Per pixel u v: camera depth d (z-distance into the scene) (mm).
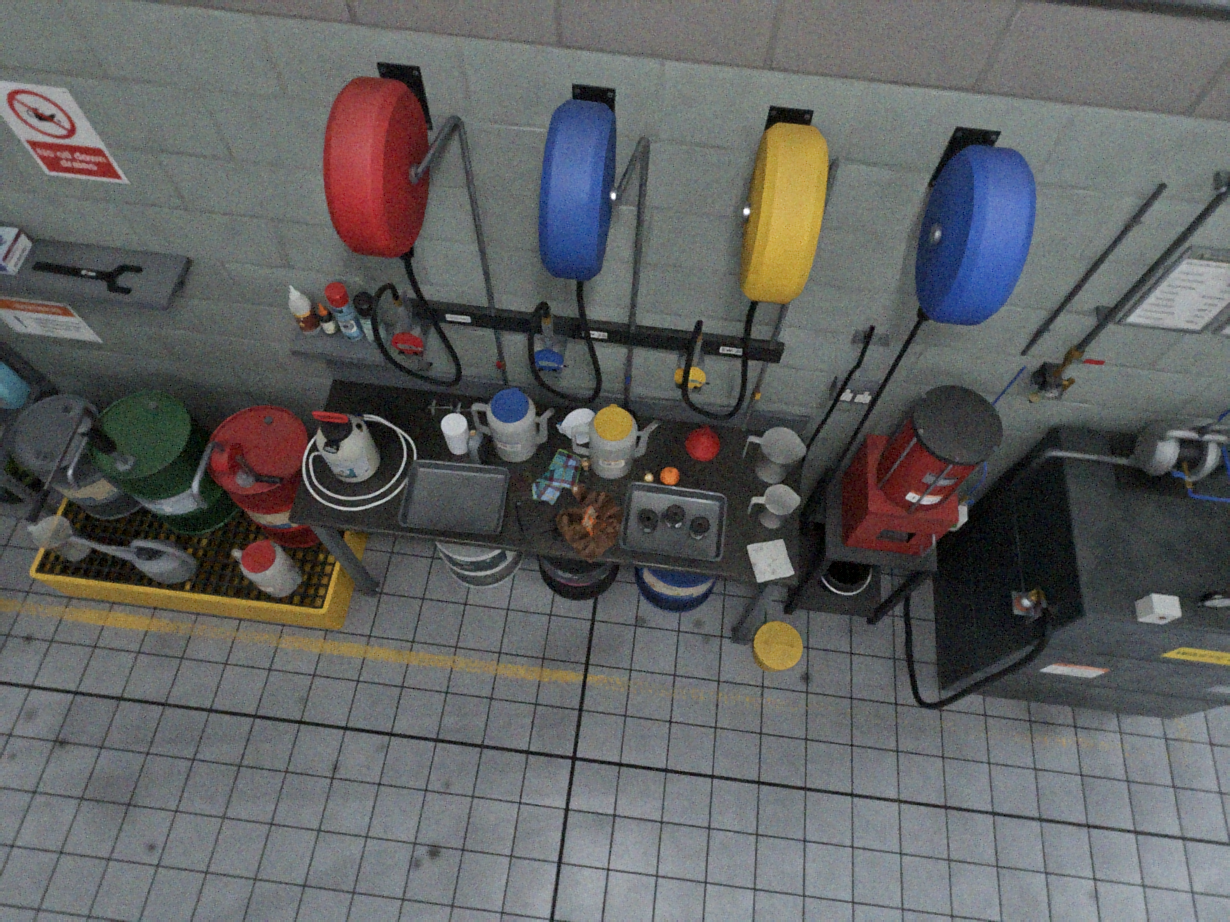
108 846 3260
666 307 2564
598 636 3705
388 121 1690
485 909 3205
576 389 3042
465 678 3602
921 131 1875
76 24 1895
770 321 2563
